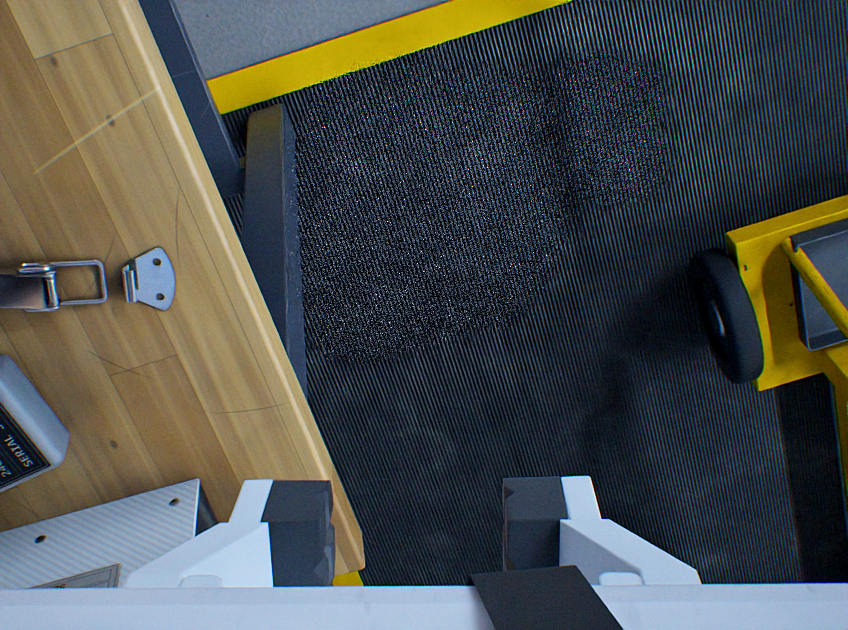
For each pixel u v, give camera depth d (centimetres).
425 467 182.0
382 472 181.6
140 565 66.9
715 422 183.8
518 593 13.5
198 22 143.0
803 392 182.6
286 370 71.2
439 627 13.0
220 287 66.3
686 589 13.7
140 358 68.1
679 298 171.0
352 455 179.3
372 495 183.8
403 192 157.4
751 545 198.5
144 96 60.1
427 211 159.2
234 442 71.9
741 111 156.7
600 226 163.4
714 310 159.8
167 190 62.9
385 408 175.4
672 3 147.9
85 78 59.3
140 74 59.5
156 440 71.2
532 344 172.4
